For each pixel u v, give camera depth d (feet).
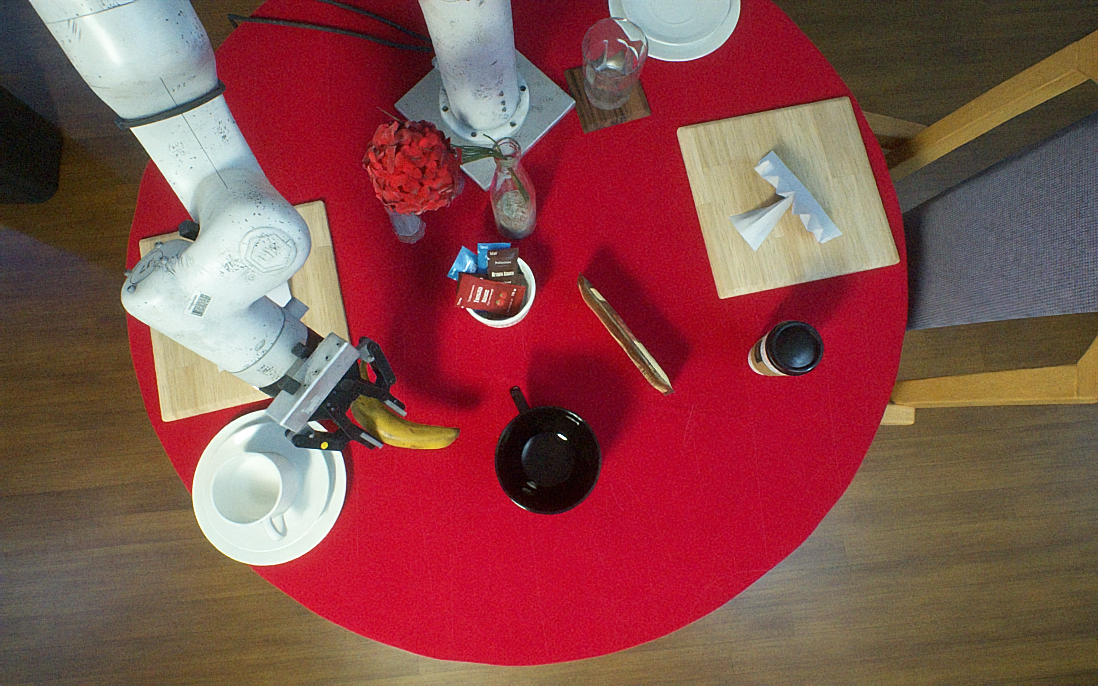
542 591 2.343
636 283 2.556
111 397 4.931
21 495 4.795
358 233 2.586
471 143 2.612
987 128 2.788
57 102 5.372
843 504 4.820
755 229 2.500
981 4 5.592
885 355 2.508
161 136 1.549
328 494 2.374
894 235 2.597
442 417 2.455
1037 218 2.333
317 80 2.707
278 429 2.368
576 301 2.541
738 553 2.370
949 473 4.866
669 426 2.454
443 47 2.084
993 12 5.579
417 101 2.644
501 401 2.468
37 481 4.814
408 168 1.589
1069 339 5.059
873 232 2.558
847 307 2.543
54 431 4.882
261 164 2.637
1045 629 4.669
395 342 2.507
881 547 4.765
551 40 2.747
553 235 2.590
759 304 2.543
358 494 2.402
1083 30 5.553
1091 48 2.298
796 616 4.674
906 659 4.626
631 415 2.461
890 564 4.744
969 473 4.867
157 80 1.289
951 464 4.878
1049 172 2.324
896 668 4.615
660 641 4.638
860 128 2.681
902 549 4.764
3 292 5.075
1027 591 4.716
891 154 3.282
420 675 4.587
